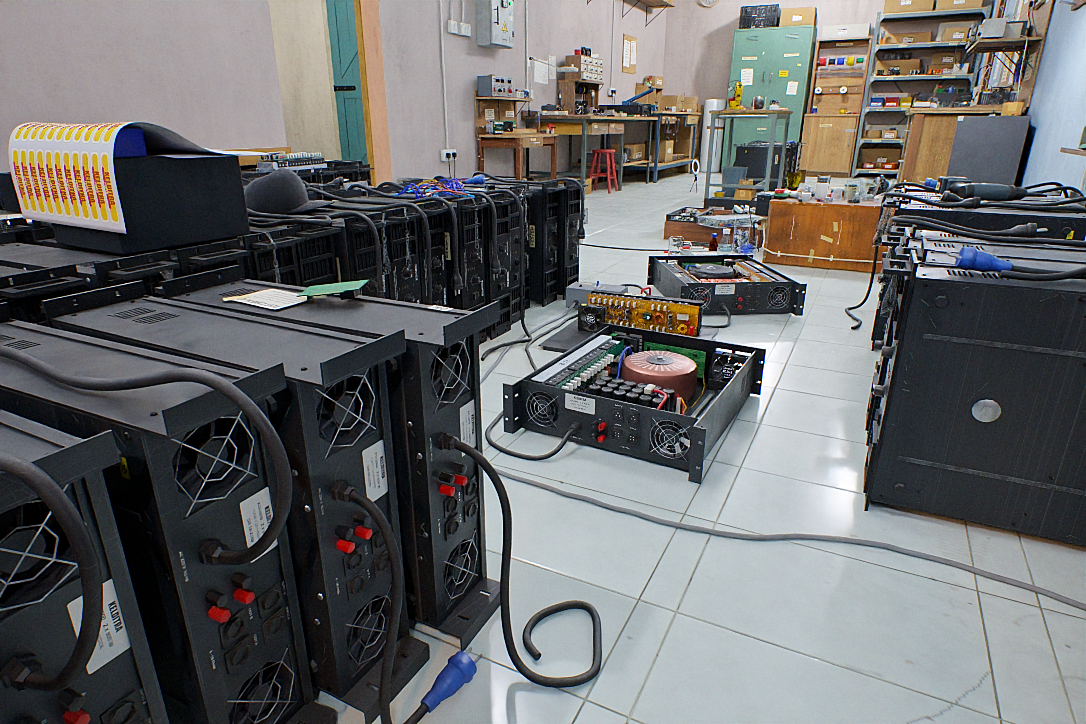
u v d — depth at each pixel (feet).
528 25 20.895
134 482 2.022
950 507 4.073
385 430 2.733
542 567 3.765
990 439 3.853
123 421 1.946
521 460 4.948
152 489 1.987
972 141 14.681
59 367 2.373
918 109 16.402
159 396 2.123
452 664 2.934
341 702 2.886
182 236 4.540
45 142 4.266
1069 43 12.681
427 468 2.875
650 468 4.835
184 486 2.147
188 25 11.063
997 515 3.967
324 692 2.936
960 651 3.165
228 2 11.641
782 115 20.391
